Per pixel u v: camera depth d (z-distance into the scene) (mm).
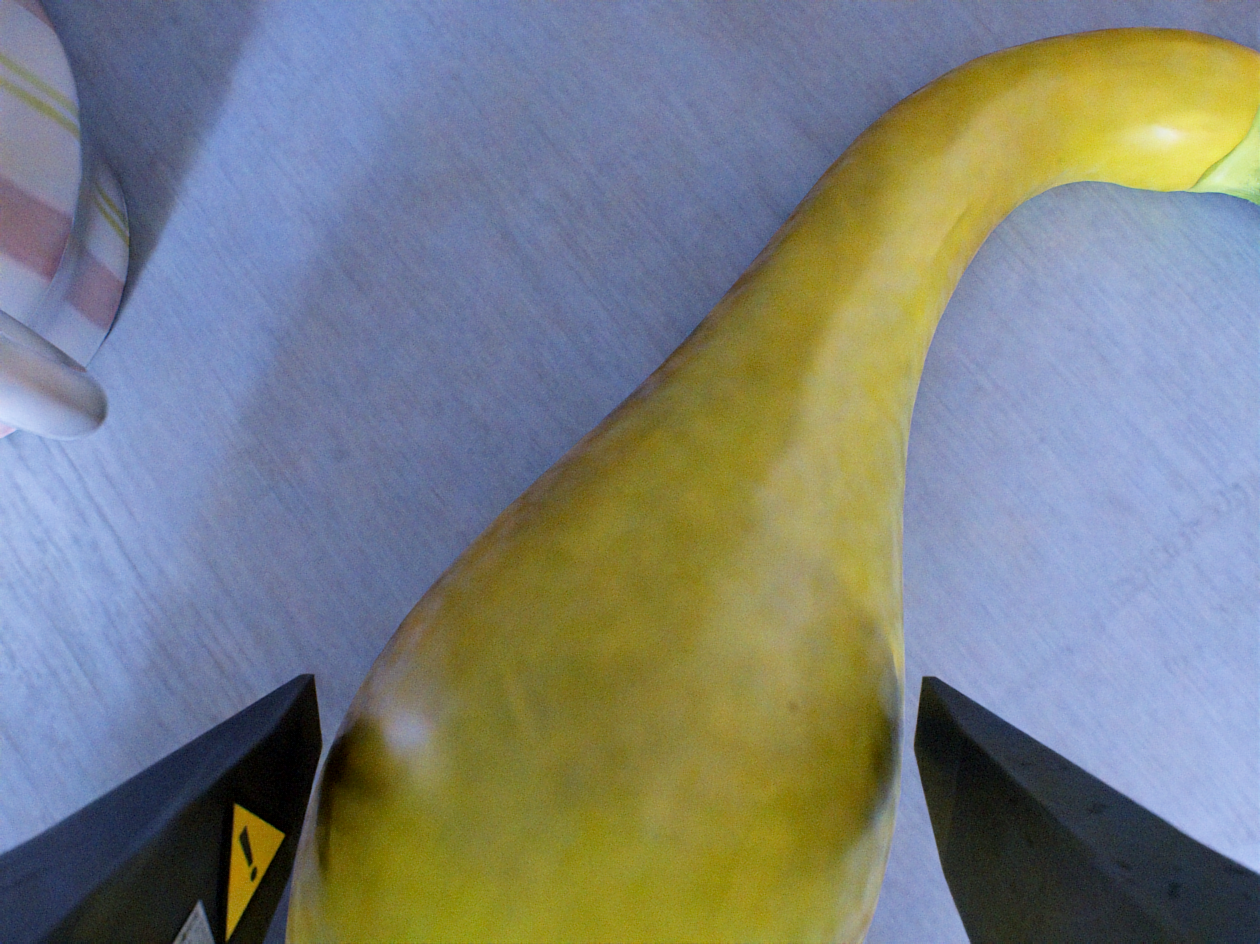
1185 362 174
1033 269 179
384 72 193
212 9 198
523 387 180
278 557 177
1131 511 170
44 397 100
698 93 189
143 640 175
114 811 91
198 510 179
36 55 146
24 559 179
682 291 182
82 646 176
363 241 187
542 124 189
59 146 148
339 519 177
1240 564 168
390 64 193
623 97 189
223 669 174
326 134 191
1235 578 167
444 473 178
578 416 179
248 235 188
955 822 111
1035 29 187
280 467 180
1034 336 177
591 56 191
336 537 177
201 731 172
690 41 191
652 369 179
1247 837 160
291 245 188
